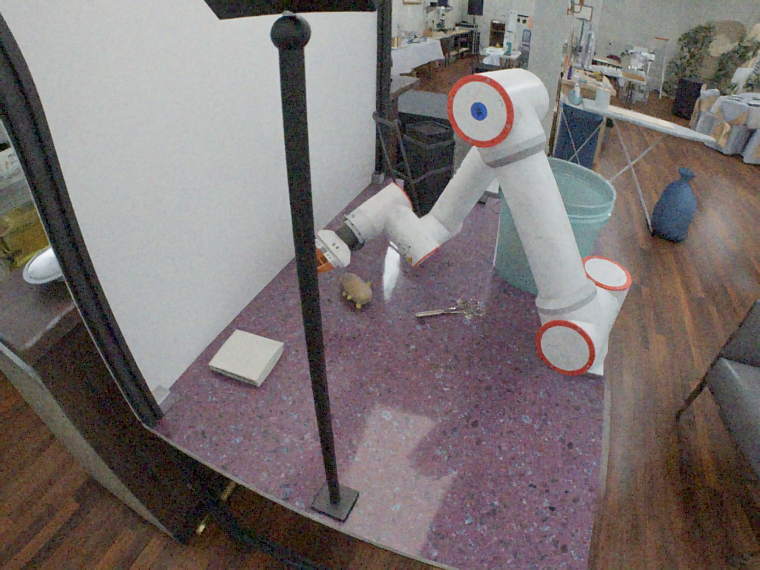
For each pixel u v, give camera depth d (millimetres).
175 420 770
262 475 690
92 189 552
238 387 845
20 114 380
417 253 940
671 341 2051
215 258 890
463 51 10224
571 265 666
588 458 701
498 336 968
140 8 512
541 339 732
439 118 2223
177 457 823
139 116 595
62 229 482
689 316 2214
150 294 731
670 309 2271
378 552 1280
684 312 2245
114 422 890
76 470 1421
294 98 271
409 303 1061
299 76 263
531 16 5850
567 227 659
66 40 429
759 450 1100
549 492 653
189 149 729
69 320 624
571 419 776
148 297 727
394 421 788
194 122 718
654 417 1662
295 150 294
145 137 622
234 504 1404
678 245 2888
